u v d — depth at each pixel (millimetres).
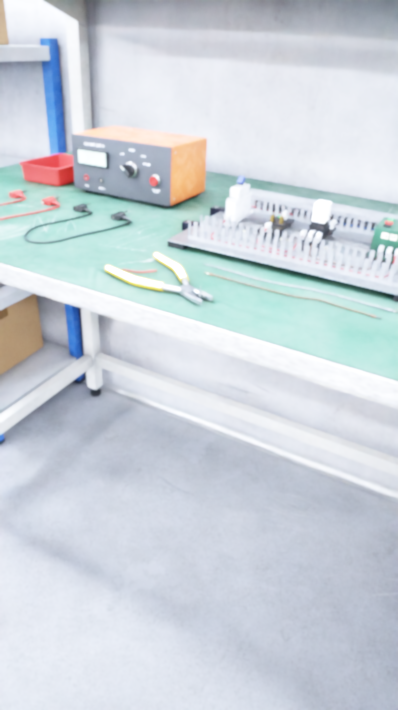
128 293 668
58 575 1241
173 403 1794
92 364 1781
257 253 777
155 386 1689
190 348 1639
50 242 812
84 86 1341
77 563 1273
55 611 1161
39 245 803
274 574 1272
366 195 1166
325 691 1037
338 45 1052
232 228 823
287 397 1541
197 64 1213
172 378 1675
